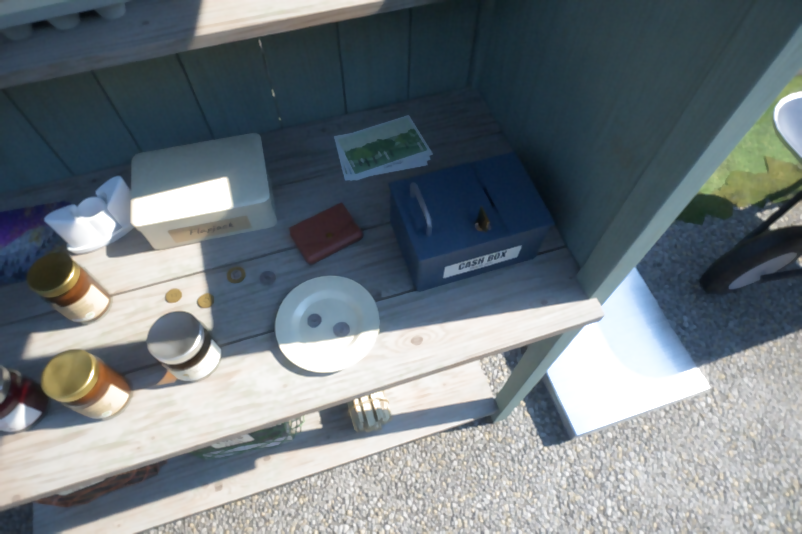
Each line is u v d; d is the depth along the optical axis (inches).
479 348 28.83
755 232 63.81
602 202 27.34
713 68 17.62
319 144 36.14
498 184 29.46
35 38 21.17
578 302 30.32
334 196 33.91
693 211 75.31
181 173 30.91
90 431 26.32
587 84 25.79
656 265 70.81
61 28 21.36
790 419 60.59
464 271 29.89
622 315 63.53
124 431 26.35
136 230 32.41
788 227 58.06
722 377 63.05
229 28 21.63
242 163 31.34
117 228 31.71
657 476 57.32
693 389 59.03
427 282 29.60
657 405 58.07
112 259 31.35
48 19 20.82
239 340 29.13
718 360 64.13
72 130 31.73
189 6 22.31
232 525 54.38
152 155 31.57
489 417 60.34
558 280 31.03
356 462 57.69
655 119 21.84
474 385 57.17
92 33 21.36
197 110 33.46
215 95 32.93
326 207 33.46
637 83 22.30
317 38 31.79
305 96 35.30
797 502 56.10
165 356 24.81
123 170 34.79
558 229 32.92
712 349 64.84
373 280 30.88
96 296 28.14
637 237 24.39
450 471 57.34
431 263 27.71
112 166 35.08
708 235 73.37
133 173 30.86
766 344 65.26
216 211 29.74
